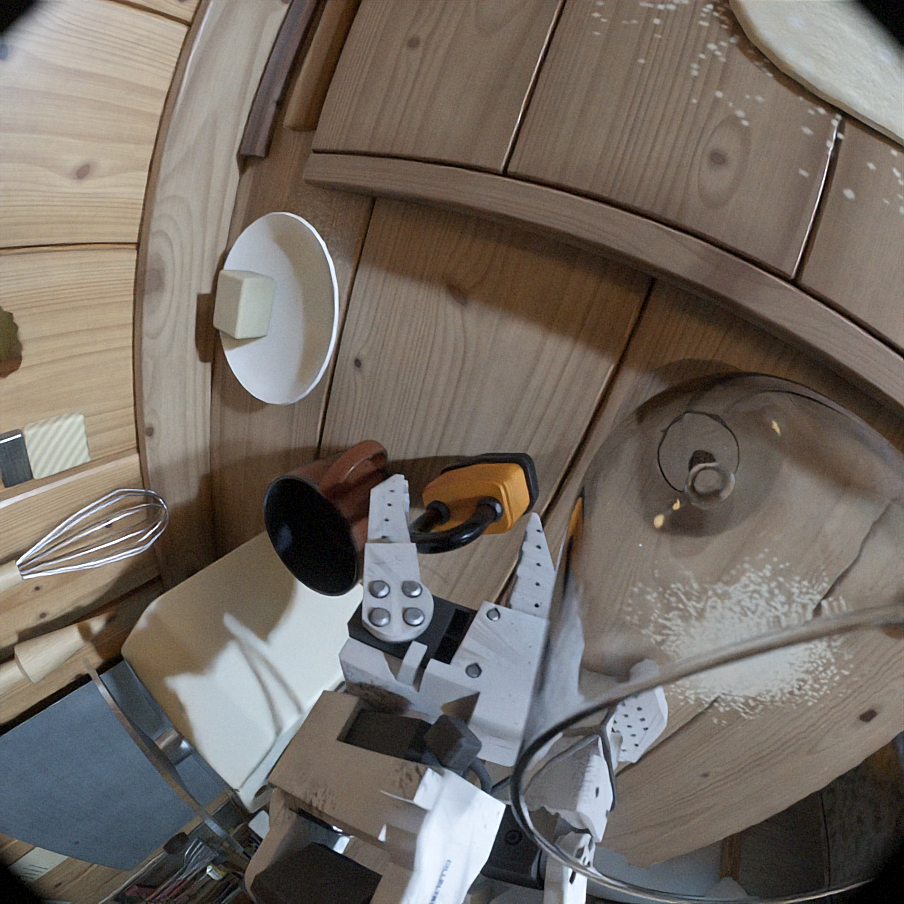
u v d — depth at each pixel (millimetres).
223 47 158
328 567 256
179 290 245
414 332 209
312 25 174
